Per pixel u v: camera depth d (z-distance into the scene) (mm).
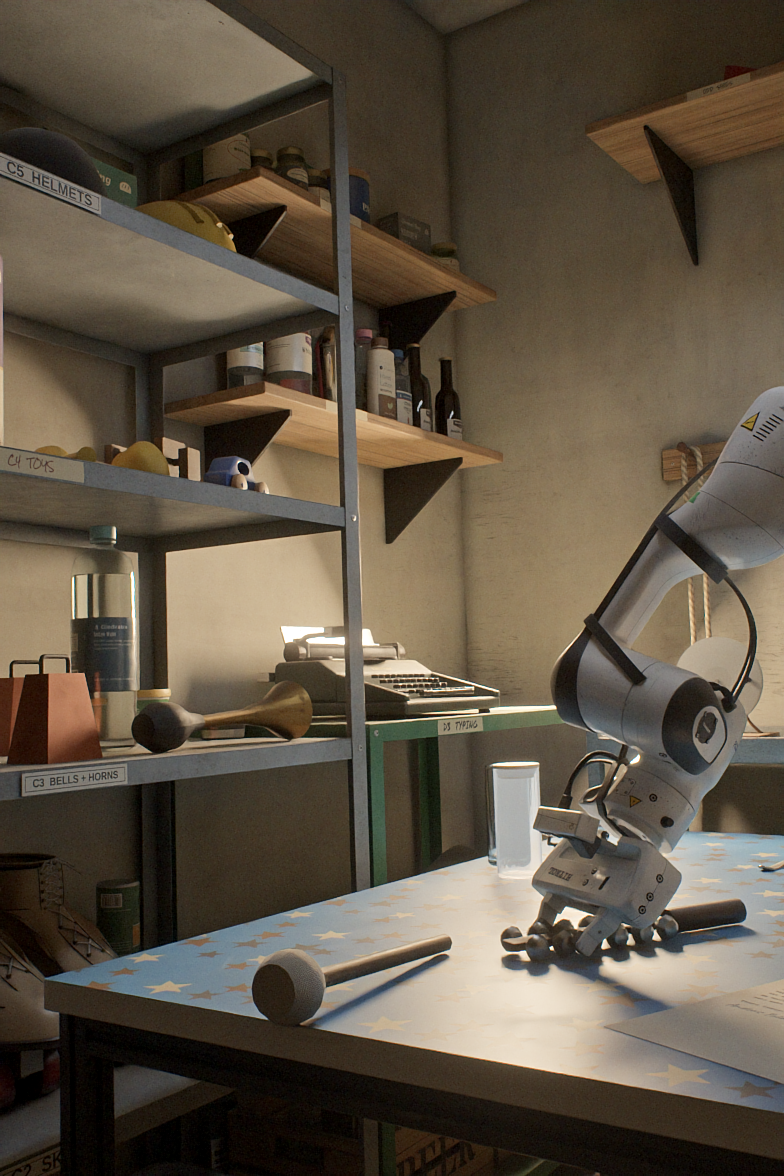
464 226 3030
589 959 1145
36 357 1892
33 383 1883
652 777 1206
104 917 1777
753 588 2556
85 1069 1114
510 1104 841
